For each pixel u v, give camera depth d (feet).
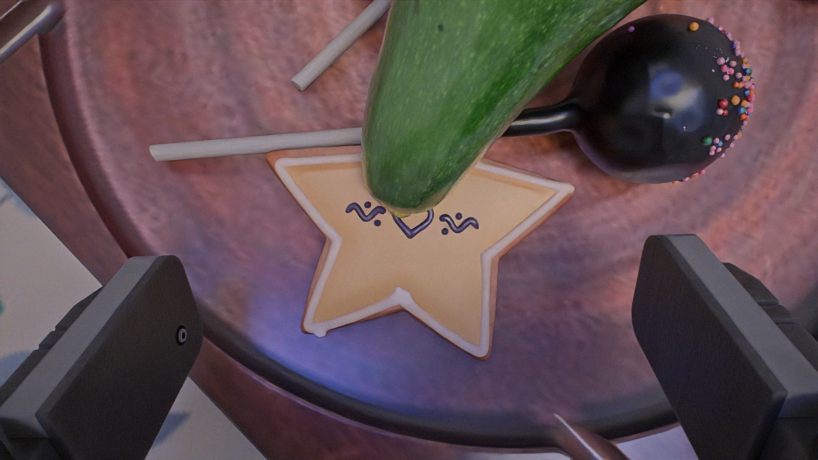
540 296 0.428
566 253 0.437
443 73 0.282
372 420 0.397
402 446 0.386
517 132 0.394
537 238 0.439
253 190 0.432
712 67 0.336
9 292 0.479
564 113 0.388
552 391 0.412
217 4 0.452
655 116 0.343
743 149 0.448
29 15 0.428
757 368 0.201
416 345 0.417
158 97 0.435
